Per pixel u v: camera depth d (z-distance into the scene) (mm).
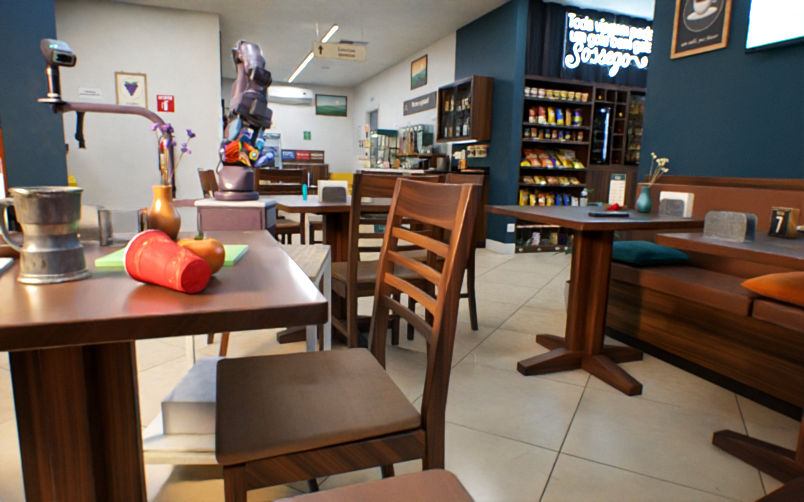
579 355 2406
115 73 5826
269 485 870
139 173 6107
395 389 1079
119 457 937
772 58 2357
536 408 2006
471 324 2969
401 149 8159
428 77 7552
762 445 1624
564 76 5601
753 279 2023
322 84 11356
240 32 6990
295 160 11500
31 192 687
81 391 838
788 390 1927
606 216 2095
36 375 864
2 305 603
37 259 709
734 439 1685
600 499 1450
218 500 1399
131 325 581
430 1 5504
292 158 11465
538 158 5854
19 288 685
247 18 6307
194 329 608
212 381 1578
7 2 2723
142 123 6029
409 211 1212
